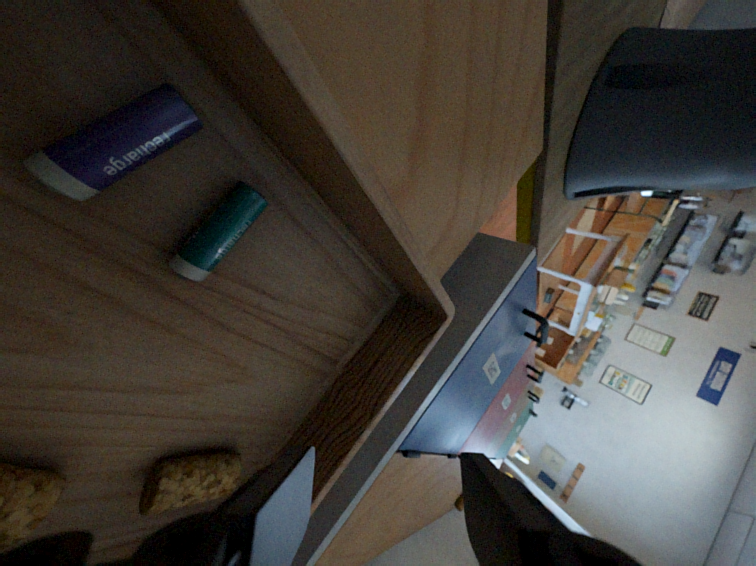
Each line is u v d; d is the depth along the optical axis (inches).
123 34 2.98
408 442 10.13
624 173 13.43
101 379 4.12
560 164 13.99
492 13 6.89
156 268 4.03
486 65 7.50
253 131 4.12
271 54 2.46
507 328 13.16
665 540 136.78
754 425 144.08
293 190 4.94
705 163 11.41
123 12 2.92
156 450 5.17
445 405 11.39
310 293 6.15
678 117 11.11
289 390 6.94
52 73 2.78
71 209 3.24
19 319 3.31
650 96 11.43
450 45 6.41
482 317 10.36
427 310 7.64
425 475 13.91
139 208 3.64
